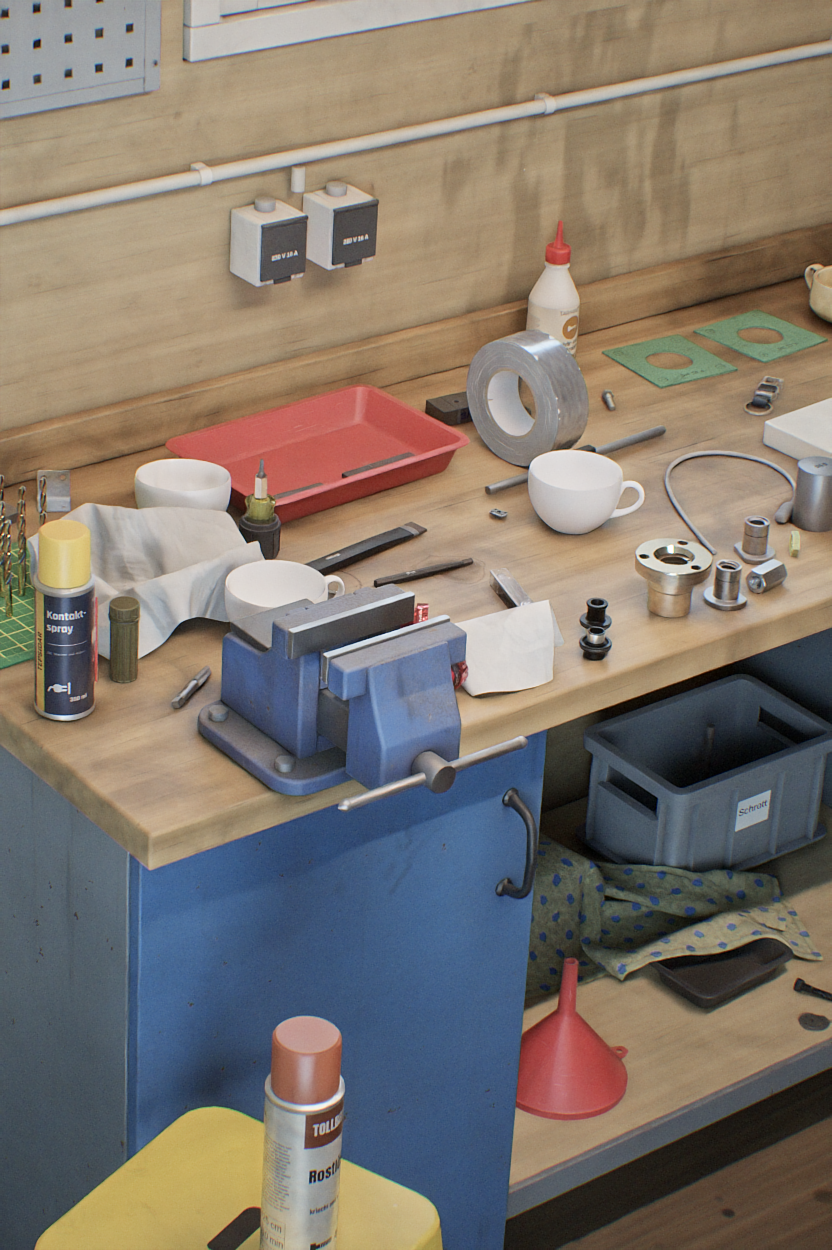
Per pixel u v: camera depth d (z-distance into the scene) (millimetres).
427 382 3616
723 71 3742
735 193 3880
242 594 3036
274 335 3497
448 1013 3143
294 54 3346
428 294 3620
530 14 3537
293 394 3510
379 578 3140
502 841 3082
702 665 3085
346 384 3555
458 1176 3268
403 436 3452
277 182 3406
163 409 3399
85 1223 2575
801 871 3988
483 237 3638
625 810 3931
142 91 3219
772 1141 3765
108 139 3238
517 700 2946
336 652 2673
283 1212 2482
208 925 2866
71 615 2813
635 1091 3547
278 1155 2458
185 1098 2946
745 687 4097
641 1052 3616
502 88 3558
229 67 3298
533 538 3260
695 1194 3666
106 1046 2924
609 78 3658
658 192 3792
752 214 3916
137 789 2766
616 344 3748
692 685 4240
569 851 3799
